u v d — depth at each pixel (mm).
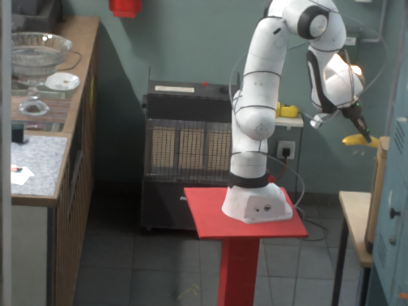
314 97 3493
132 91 5185
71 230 3967
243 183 3344
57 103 3954
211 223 3346
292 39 5089
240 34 5077
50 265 3342
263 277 4735
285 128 5270
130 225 5102
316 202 5427
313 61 3375
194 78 5162
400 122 3019
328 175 5373
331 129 5274
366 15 5046
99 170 5350
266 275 4752
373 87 5189
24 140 3625
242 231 3311
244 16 5042
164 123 4796
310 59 3382
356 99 3618
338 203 5431
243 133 3346
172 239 5002
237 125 3342
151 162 4861
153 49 5102
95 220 5126
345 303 4579
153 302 4483
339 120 5256
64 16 4982
